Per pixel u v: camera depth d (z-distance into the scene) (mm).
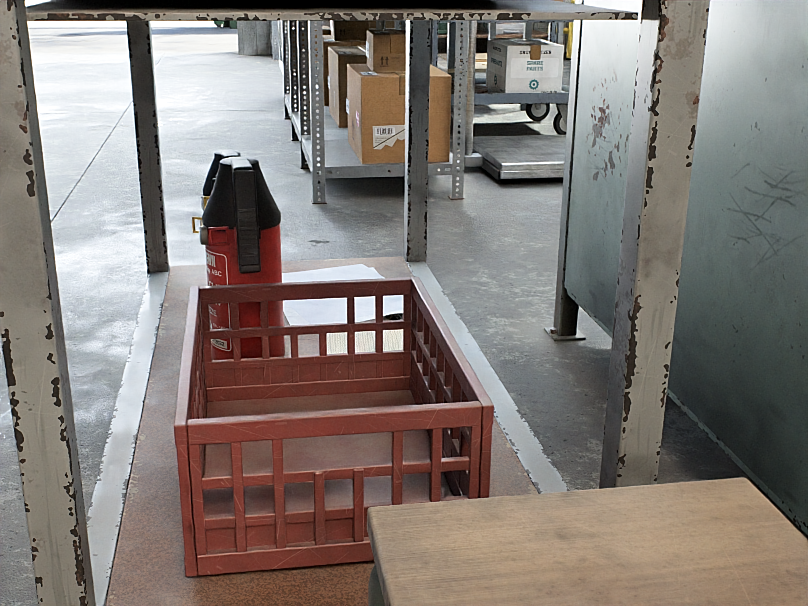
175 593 923
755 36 1229
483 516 588
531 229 2884
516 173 3422
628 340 826
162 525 1033
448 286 2379
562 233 2000
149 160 1787
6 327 734
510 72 4293
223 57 7671
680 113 762
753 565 543
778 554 553
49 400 759
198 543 926
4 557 1298
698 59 749
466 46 3070
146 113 1758
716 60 1332
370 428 913
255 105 5228
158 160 1790
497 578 530
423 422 920
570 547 558
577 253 1925
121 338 2041
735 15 1276
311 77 3026
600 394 1797
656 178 777
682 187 783
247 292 1254
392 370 1326
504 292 2340
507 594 516
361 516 945
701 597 515
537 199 3242
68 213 3021
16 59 671
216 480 910
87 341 2024
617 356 852
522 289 2362
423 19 747
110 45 8607
